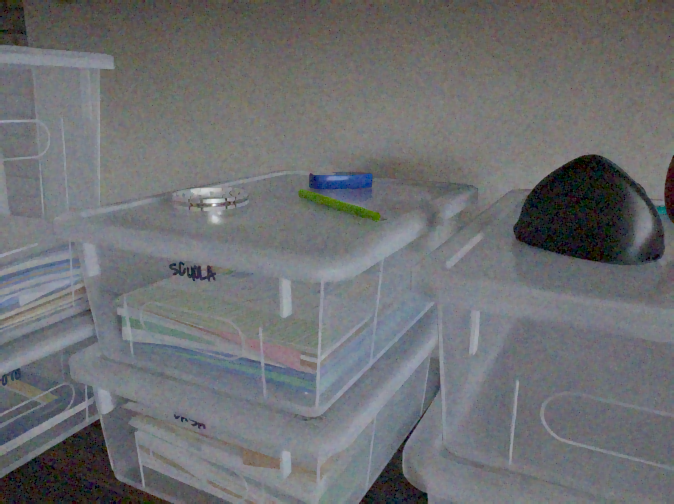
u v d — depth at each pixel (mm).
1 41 1108
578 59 668
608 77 658
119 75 977
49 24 1022
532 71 692
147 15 924
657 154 654
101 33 974
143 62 949
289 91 842
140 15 930
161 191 994
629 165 669
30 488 553
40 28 1034
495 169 737
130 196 1029
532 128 707
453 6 715
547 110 694
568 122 687
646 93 645
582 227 392
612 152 674
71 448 616
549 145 702
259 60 852
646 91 645
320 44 804
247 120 885
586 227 390
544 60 684
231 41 866
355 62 788
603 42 653
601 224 385
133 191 1023
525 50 690
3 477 568
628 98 654
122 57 966
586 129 680
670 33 623
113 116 1004
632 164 667
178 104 936
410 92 763
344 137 820
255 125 881
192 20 888
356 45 782
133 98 975
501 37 699
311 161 852
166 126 957
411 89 762
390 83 773
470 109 734
